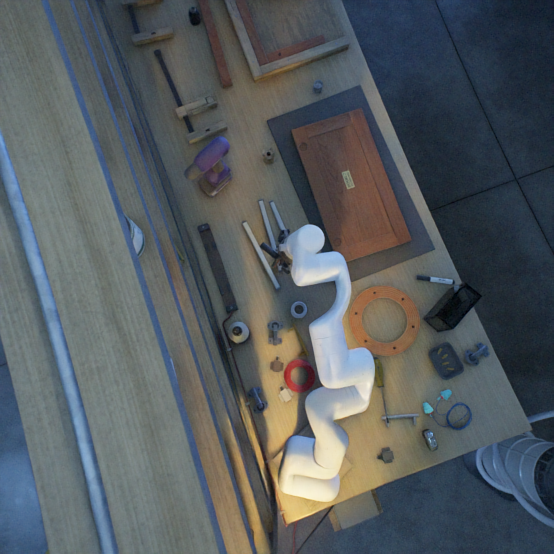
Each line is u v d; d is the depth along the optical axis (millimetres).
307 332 1795
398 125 2903
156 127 1948
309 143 1912
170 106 1966
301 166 1914
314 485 1385
